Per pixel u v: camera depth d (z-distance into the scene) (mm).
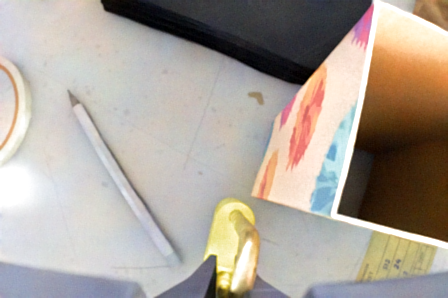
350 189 228
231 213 167
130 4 222
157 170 227
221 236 167
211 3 203
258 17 202
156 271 218
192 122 231
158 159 228
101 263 218
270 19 202
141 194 225
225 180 227
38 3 241
